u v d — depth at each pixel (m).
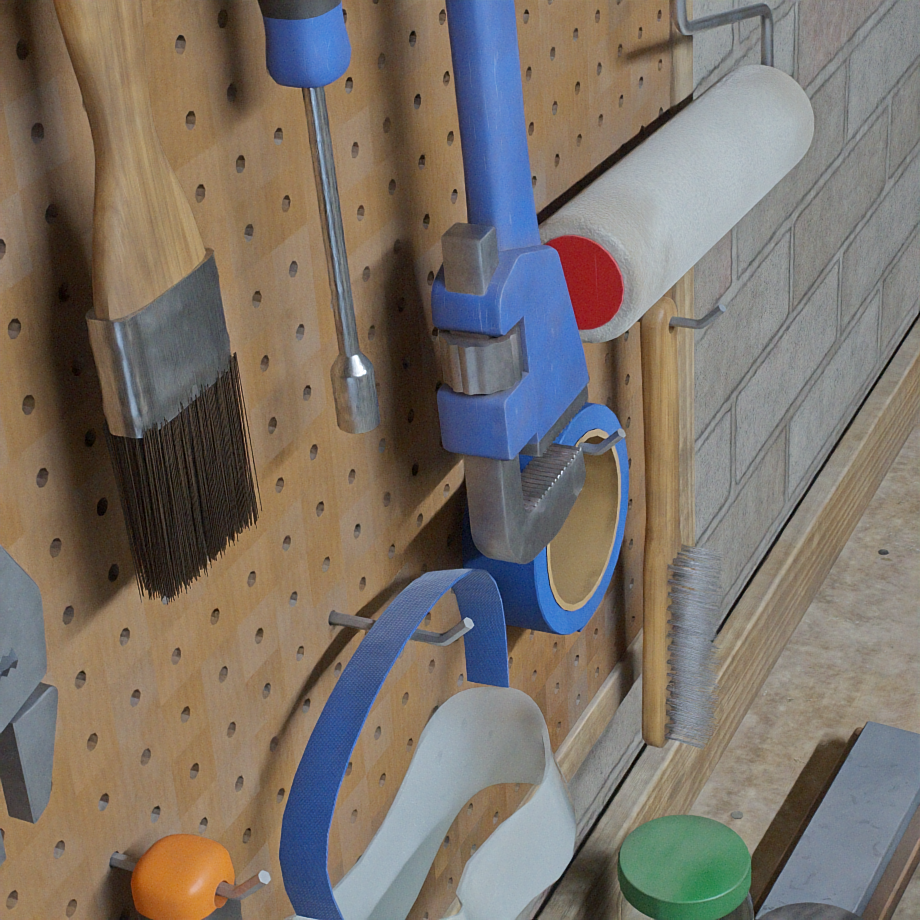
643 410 1.036
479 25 0.736
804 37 1.331
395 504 0.854
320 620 0.812
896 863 1.257
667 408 1.032
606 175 0.927
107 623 0.677
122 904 0.717
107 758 0.692
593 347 1.023
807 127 1.049
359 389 0.718
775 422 1.429
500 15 0.743
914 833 1.279
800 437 1.494
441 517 0.897
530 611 0.912
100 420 0.653
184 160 0.669
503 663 0.902
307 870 0.774
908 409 1.690
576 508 0.979
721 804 1.339
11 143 0.589
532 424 0.805
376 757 0.882
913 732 1.336
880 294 1.630
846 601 1.521
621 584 1.123
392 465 0.845
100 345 0.592
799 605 1.488
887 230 1.613
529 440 0.815
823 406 1.536
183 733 0.733
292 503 0.775
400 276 0.821
